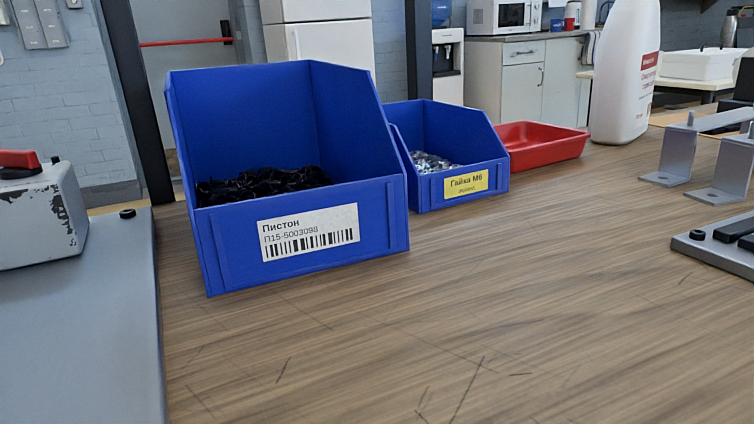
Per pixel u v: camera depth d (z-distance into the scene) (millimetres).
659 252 350
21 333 278
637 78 586
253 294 327
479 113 496
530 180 514
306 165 544
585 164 556
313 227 338
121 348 259
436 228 412
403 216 363
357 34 2986
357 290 324
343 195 339
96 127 3148
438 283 327
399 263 357
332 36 2925
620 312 284
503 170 474
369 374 247
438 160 557
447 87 3701
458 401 226
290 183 505
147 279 330
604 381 233
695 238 342
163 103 3550
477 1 3763
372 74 3109
